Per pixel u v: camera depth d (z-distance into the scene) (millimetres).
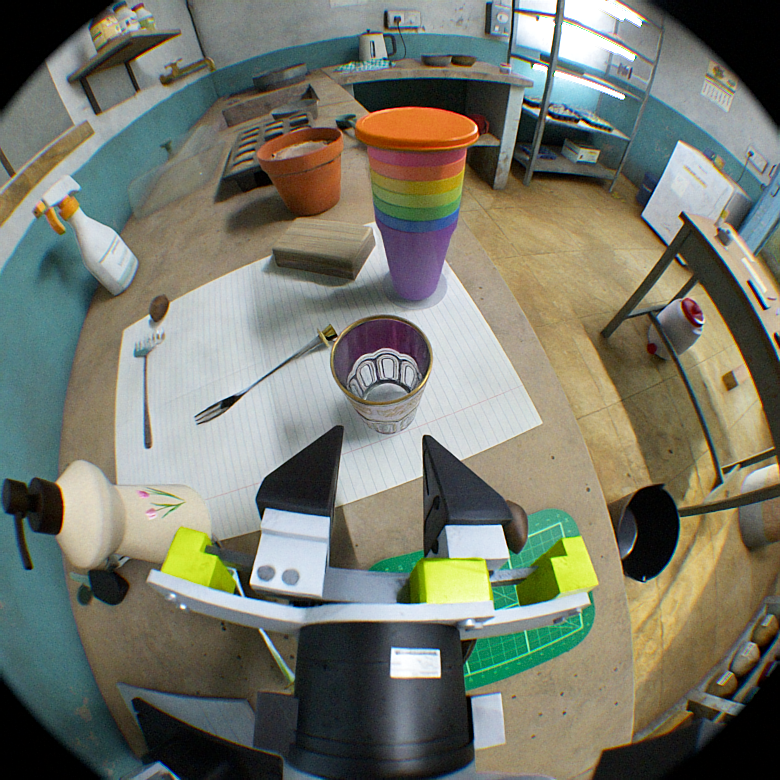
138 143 448
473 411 249
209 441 252
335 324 289
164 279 348
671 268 1416
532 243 1473
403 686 53
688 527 839
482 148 1562
